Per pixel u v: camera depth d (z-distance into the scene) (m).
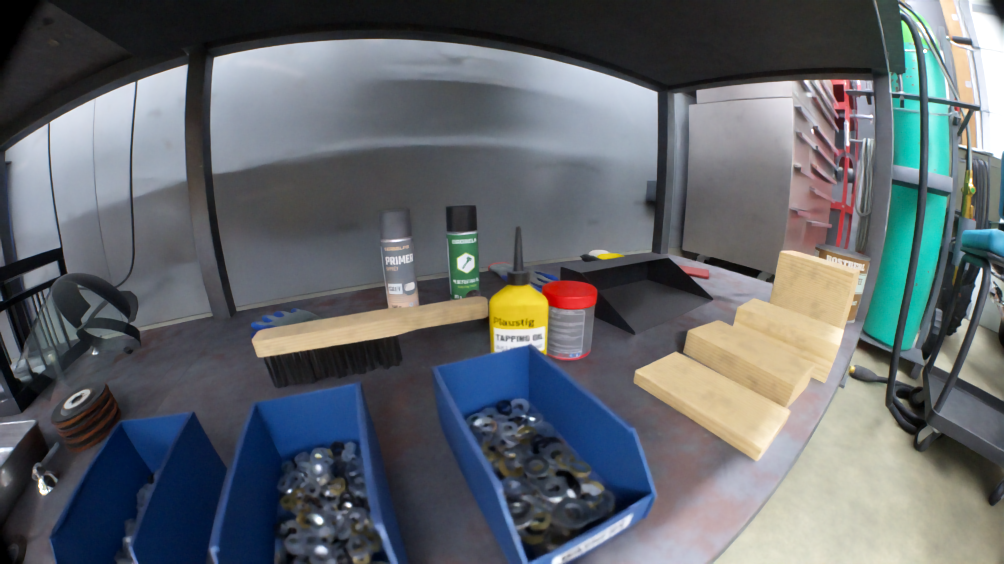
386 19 0.320
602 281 0.719
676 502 0.208
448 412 0.243
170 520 0.106
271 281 0.824
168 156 0.538
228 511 0.119
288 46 0.609
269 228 0.777
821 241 1.413
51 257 0.227
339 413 0.252
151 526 0.086
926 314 0.531
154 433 0.164
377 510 0.139
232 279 0.759
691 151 1.344
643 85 0.913
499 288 0.747
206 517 0.148
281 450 0.234
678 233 1.592
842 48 0.205
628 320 0.558
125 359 0.350
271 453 0.217
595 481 0.226
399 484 0.235
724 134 1.155
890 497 0.245
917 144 0.396
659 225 1.128
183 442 0.157
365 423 0.208
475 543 0.187
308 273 0.875
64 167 0.298
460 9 0.320
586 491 0.213
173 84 0.463
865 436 0.395
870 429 0.406
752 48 0.317
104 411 0.185
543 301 0.342
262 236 0.773
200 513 0.143
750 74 0.638
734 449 0.251
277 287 0.839
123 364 0.333
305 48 0.636
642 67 0.503
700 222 1.402
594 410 0.238
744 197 1.155
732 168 1.171
